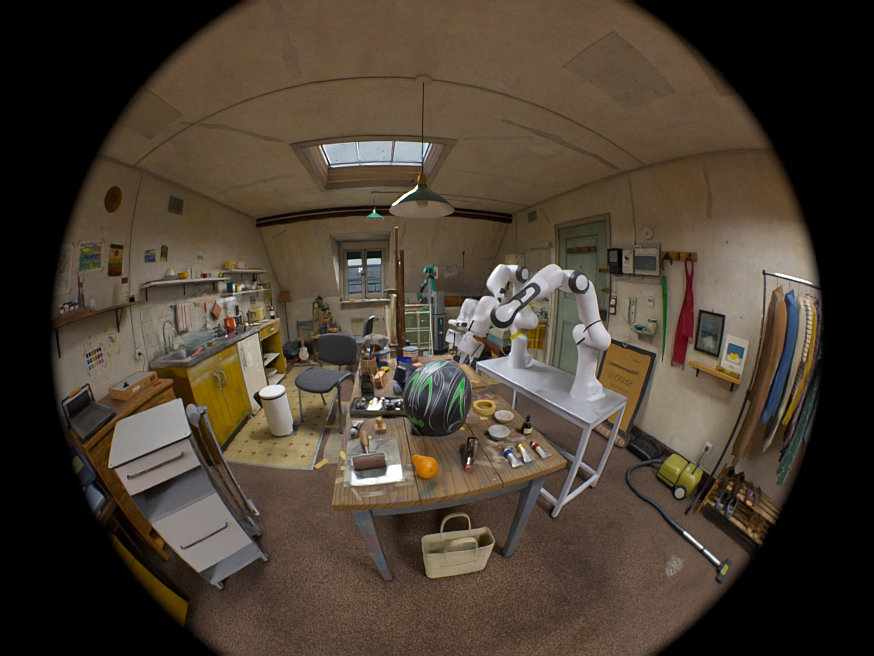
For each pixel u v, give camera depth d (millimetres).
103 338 455
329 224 3425
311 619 433
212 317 2034
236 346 1902
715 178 621
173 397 921
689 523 590
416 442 847
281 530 925
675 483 920
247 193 1933
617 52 297
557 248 2799
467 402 886
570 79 650
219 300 2175
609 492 1167
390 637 431
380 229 3717
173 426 497
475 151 1749
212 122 624
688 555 382
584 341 1121
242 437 1708
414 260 4378
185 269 1483
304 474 1453
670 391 1369
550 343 3153
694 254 1047
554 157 1648
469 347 1037
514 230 3807
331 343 2377
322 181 2188
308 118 1034
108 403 389
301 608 477
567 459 1607
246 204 2234
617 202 1732
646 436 1488
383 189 2691
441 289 5115
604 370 2131
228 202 1969
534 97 904
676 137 673
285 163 1573
